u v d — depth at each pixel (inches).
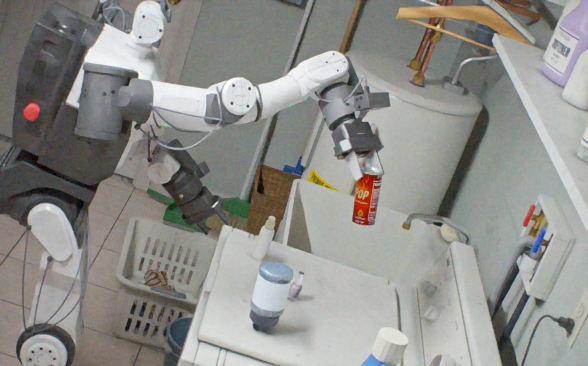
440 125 132.28
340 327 93.82
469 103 136.13
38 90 85.46
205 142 191.68
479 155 139.77
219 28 183.51
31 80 85.07
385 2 179.76
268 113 86.62
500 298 102.94
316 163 140.44
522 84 82.51
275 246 106.89
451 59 182.67
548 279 93.54
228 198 188.06
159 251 162.75
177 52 185.15
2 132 195.23
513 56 91.72
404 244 134.20
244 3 181.54
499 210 120.57
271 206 165.67
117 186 192.77
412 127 131.73
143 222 161.09
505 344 102.06
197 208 107.19
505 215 117.35
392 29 181.42
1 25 186.12
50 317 93.45
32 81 85.14
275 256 102.59
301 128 189.36
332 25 181.90
